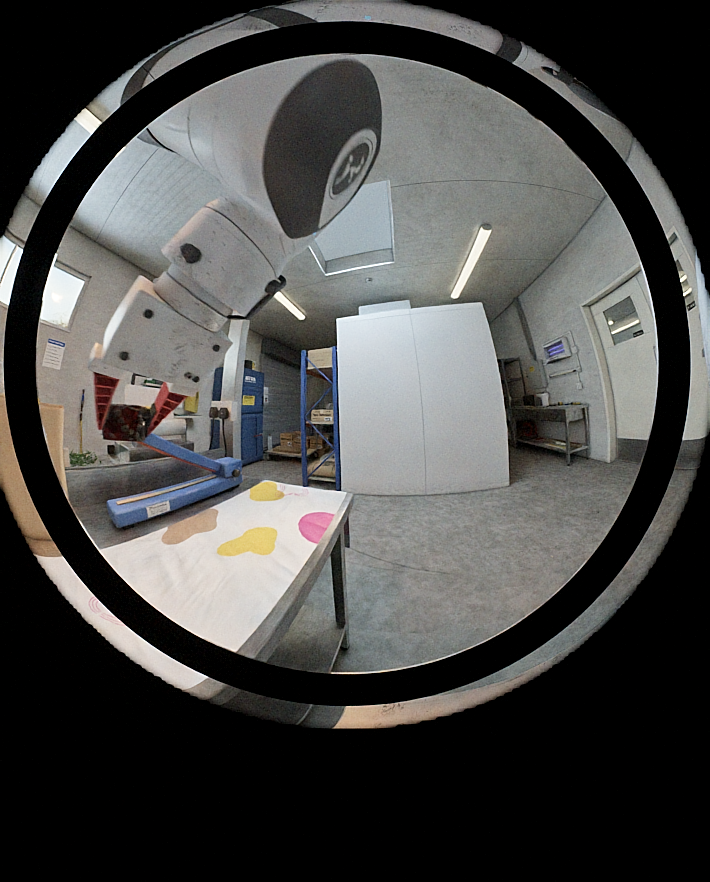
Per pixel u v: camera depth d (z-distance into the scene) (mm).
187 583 132
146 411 121
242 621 102
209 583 148
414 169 1072
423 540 1008
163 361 105
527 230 1416
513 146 666
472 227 1566
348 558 904
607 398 1124
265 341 4411
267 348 4342
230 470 513
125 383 1514
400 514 1403
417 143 860
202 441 2530
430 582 630
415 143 862
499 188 1066
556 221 1162
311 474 2126
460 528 1050
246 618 108
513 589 399
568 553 408
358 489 1906
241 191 67
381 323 2292
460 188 1169
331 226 1946
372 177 1170
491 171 939
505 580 476
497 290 2667
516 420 2777
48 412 103
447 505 1421
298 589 175
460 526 1073
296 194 68
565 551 435
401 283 2672
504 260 1964
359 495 1858
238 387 791
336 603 376
